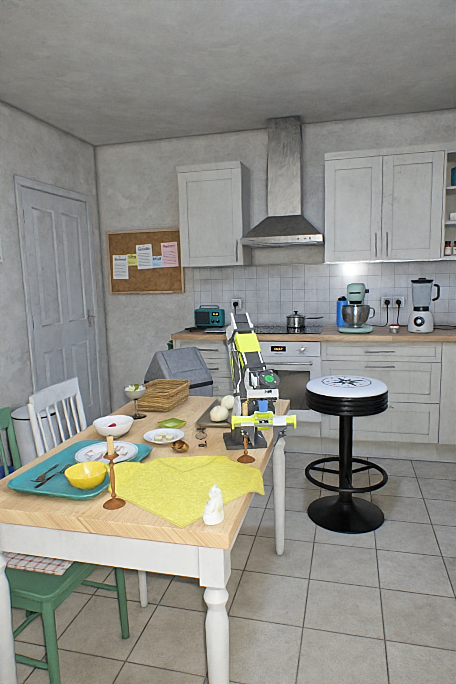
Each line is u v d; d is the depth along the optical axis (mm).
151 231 4166
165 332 4301
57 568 1484
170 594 2047
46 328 3568
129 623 1883
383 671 1625
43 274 3532
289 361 3427
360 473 3215
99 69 2653
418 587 2048
